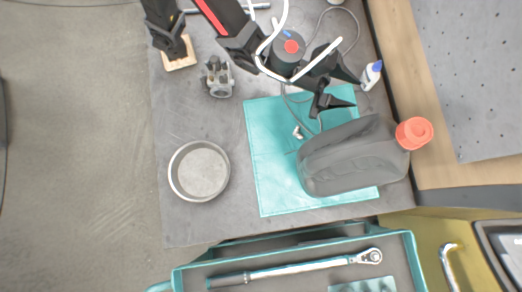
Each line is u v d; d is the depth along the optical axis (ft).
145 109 5.516
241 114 2.317
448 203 1.776
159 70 2.423
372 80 2.109
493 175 1.399
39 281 4.973
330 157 1.387
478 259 2.323
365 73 2.167
